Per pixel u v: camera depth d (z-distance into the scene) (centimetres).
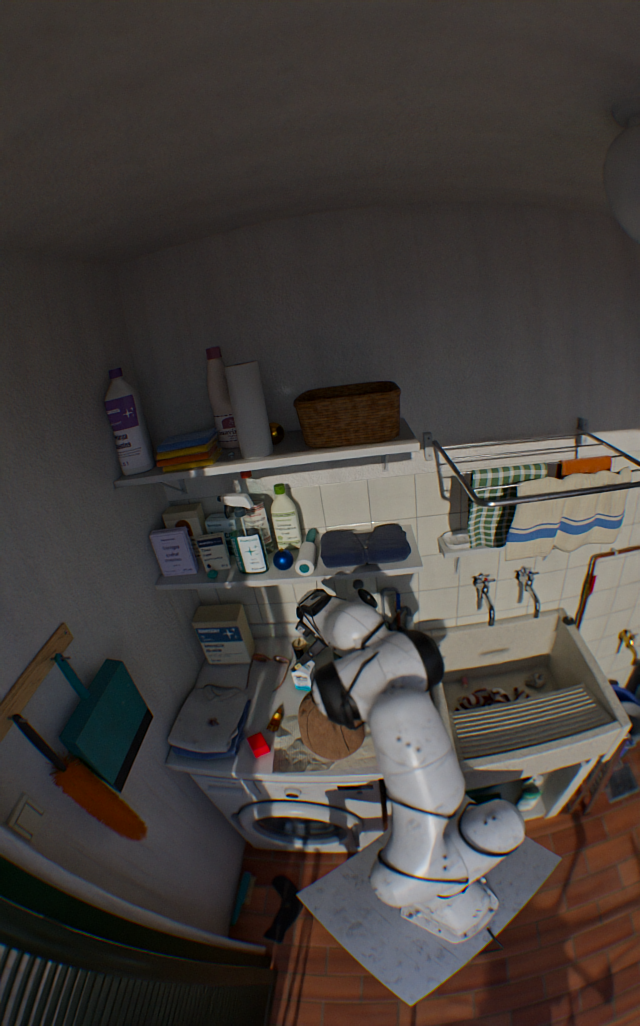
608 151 31.3
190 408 116.9
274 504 118.3
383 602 135.7
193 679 128.0
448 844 39.1
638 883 66.0
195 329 107.4
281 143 49.3
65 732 58.1
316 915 51.1
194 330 107.6
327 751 91.2
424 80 31.7
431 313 101.6
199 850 97.2
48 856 42.4
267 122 41.5
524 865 52.3
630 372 100.8
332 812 99.7
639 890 62.5
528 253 91.4
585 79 23.1
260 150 50.7
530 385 106.7
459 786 42.2
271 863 123.2
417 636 59.5
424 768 42.3
